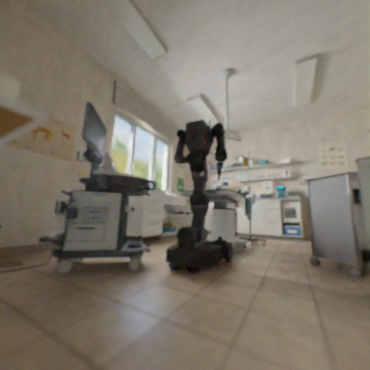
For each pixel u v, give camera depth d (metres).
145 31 2.340
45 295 0.969
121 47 2.644
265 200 4.008
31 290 1.025
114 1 2.020
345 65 2.837
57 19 2.287
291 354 0.598
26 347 0.594
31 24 2.154
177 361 0.555
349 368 0.548
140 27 2.292
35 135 2.124
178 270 1.485
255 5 2.073
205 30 2.368
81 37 2.512
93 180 1.420
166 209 3.609
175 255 1.461
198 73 3.082
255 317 0.815
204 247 1.636
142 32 2.354
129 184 1.482
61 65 2.422
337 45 2.517
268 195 4.038
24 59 2.076
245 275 1.407
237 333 0.701
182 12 2.167
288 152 4.464
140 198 2.959
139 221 2.888
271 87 3.359
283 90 3.428
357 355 0.602
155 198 3.154
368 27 2.272
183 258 1.428
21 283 1.121
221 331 0.708
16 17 2.035
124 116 3.418
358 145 3.815
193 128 1.809
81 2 2.095
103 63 2.935
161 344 0.627
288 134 4.532
